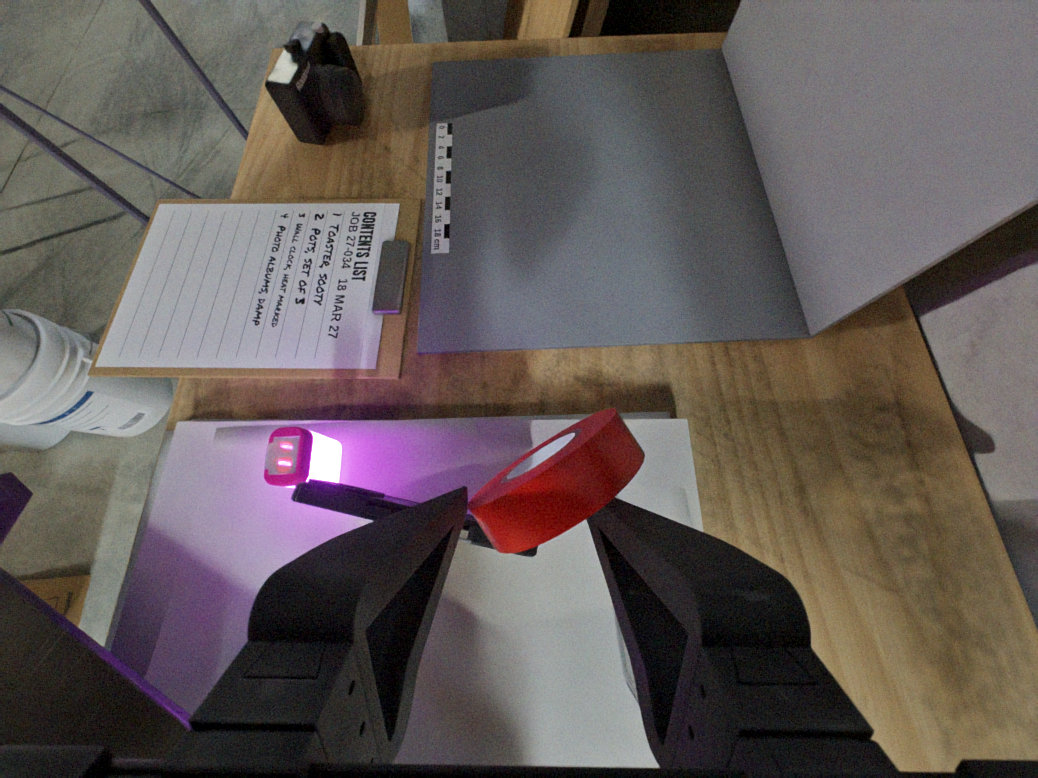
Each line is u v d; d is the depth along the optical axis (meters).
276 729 0.052
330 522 0.288
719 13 0.714
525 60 0.485
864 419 0.335
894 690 0.273
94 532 1.143
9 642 0.226
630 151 0.432
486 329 0.364
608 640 0.260
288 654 0.061
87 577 1.095
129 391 1.132
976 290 0.320
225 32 1.883
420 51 0.503
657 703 0.084
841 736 0.051
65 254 1.472
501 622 0.265
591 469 0.109
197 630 0.267
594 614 0.265
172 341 0.368
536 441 0.305
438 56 0.499
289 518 0.290
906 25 0.258
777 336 0.356
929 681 0.274
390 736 0.081
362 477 0.298
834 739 0.050
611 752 0.240
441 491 0.294
